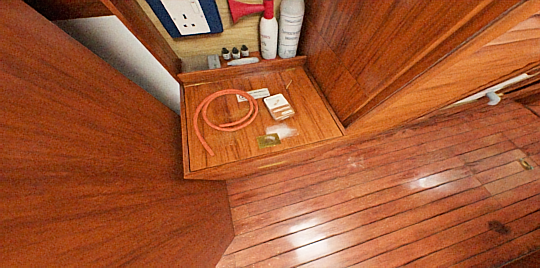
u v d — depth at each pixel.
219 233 0.530
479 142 0.951
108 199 0.212
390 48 0.252
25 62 0.170
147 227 0.259
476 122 1.022
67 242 0.160
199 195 0.470
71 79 0.211
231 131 0.429
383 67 0.274
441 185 0.819
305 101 0.488
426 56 0.220
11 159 0.140
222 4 0.421
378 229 0.714
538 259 0.654
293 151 0.407
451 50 0.193
